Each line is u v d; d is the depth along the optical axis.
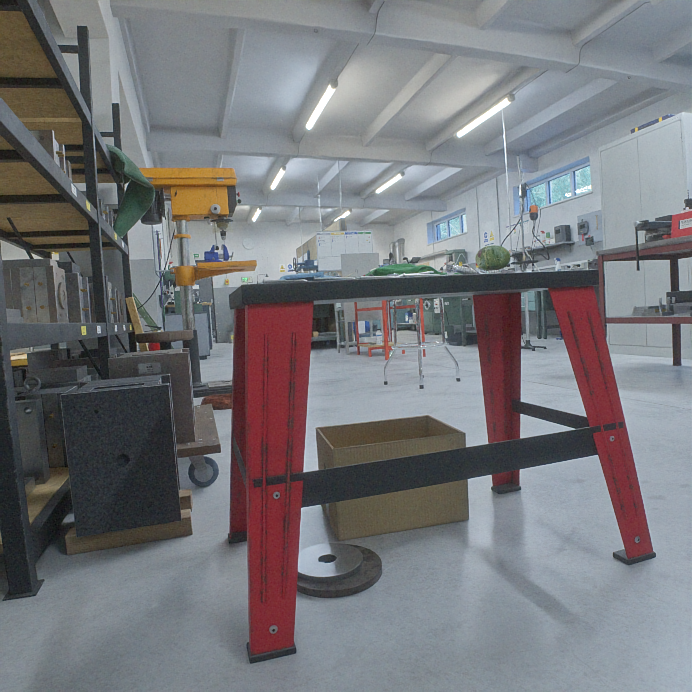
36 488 1.421
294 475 0.843
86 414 1.188
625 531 1.003
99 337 2.249
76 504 1.187
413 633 0.838
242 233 12.661
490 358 1.376
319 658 0.789
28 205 1.955
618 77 4.724
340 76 5.267
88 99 2.197
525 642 0.790
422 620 0.873
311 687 0.725
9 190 1.726
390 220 13.447
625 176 4.434
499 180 8.970
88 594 1.017
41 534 1.136
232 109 6.002
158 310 6.483
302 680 0.741
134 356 1.611
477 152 7.625
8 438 1.004
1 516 1.004
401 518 1.239
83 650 0.832
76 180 3.112
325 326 9.265
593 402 1.023
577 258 7.296
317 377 4.441
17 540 1.014
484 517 1.289
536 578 0.979
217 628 0.884
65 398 1.173
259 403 0.846
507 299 1.353
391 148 7.235
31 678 0.761
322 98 5.332
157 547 1.229
